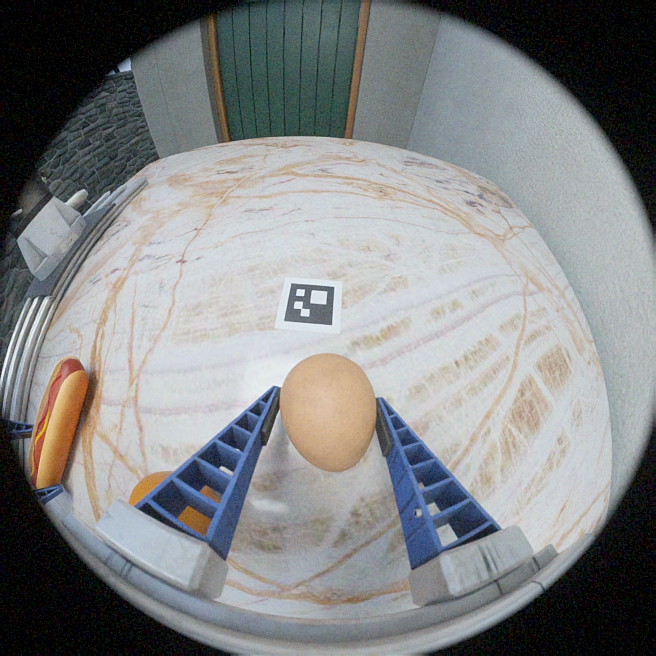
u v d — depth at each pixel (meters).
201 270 0.148
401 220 0.195
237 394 0.110
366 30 0.318
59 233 0.103
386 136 0.935
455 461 0.099
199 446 0.094
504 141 0.293
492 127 0.311
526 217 0.312
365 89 0.659
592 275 0.167
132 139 1.562
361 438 0.072
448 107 0.468
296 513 0.083
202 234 0.168
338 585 0.061
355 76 0.618
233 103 0.745
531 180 0.262
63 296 0.126
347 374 0.078
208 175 0.235
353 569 0.067
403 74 0.531
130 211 0.199
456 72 0.312
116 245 0.163
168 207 0.195
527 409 0.113
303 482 0.092
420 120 0.728
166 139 0.784
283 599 0.052
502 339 0.140
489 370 0.127
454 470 0.096
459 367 0.127
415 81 0.557
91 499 0.053
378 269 0.159
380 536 0.078
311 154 0.275
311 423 0.069
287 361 0.121
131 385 0.102
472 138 0.416
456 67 0.293
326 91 0.736
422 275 0.160
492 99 0.249
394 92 0.651
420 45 0.330
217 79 0.542
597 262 0.152
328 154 0.278
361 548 0.074
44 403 0.054
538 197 0.259
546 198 0.237
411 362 0.126
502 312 0.153
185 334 0.123
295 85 0.690
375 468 0.097
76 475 0.057
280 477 0.092
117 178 1.689
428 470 0.057
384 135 0.930
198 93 0.562
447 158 0.595
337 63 0.553
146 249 0.159
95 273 0.143
